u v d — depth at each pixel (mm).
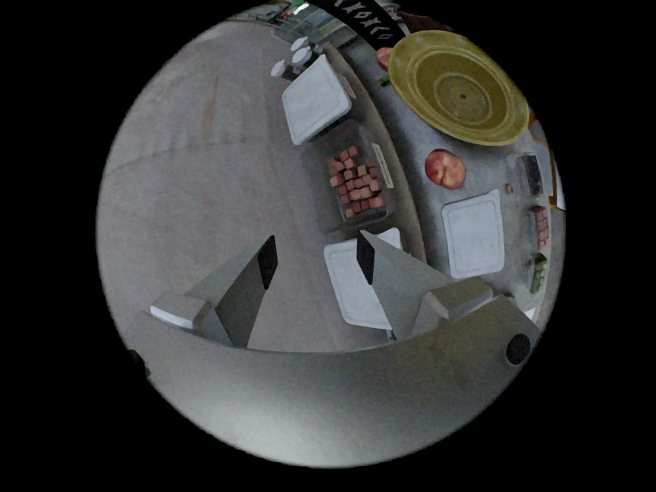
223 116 332
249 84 412
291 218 449
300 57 258
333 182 357
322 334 466
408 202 306
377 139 313
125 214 137
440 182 303
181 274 228
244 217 351
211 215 294
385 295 69
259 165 413
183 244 241
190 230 256
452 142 294
